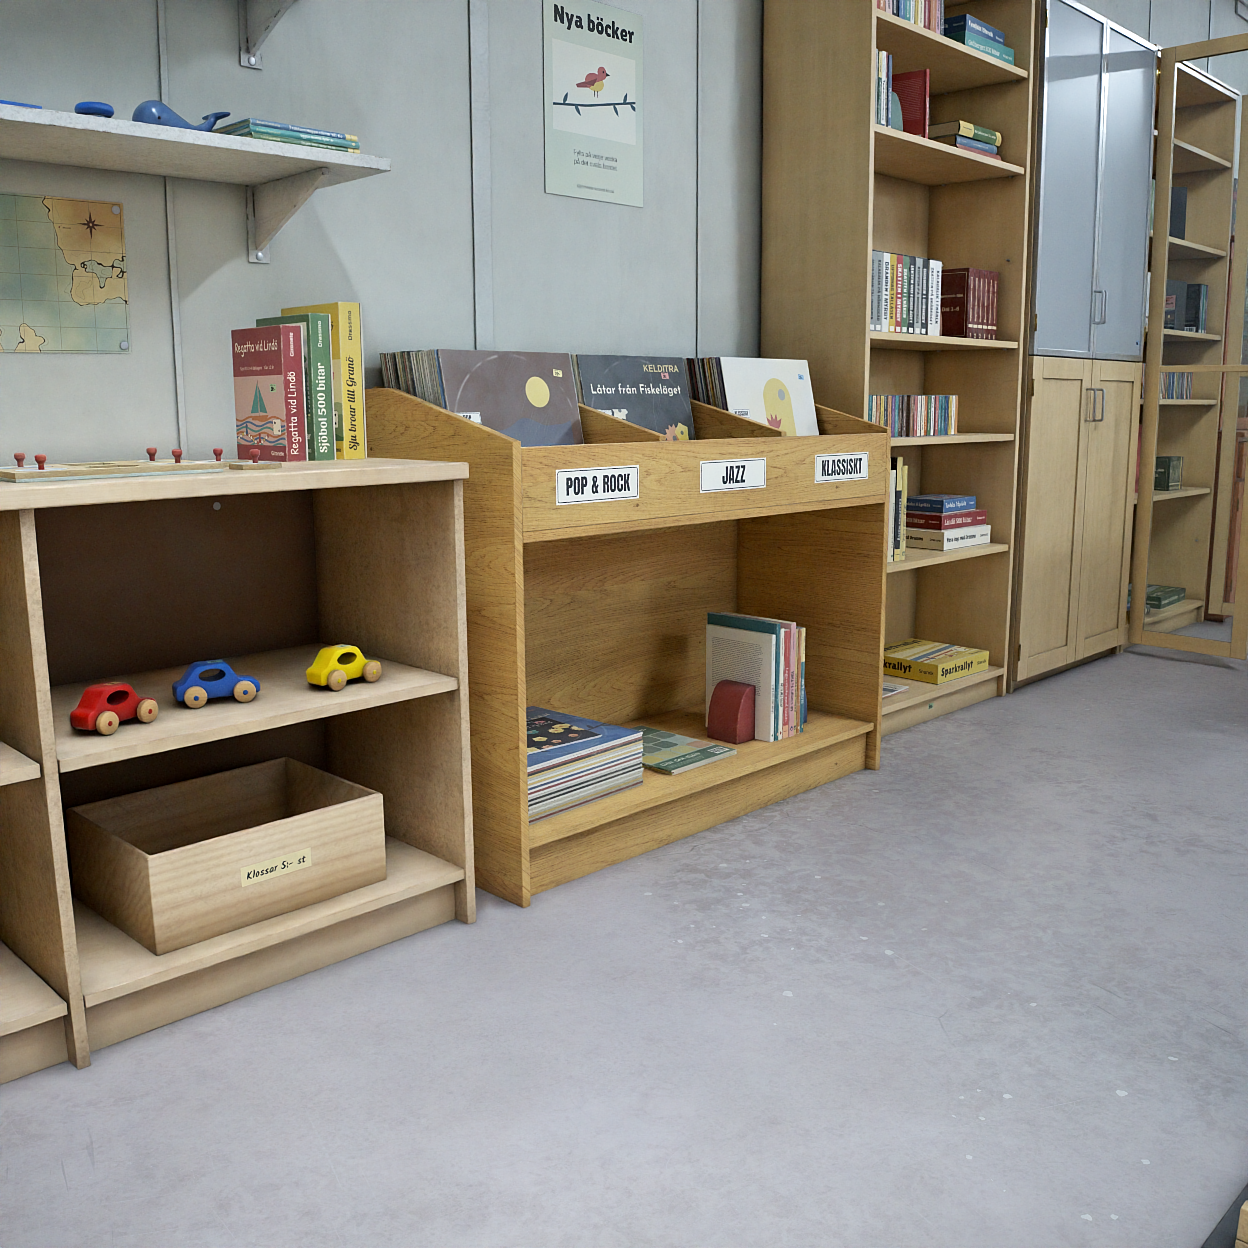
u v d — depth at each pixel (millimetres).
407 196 2282
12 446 1833
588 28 2541
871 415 3010
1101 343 3738
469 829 2012
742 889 2180
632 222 2709
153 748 1604
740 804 2557
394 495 2020
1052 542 3656
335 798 2036
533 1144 1425
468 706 1978
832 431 2829
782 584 2995
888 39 2914
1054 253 3444
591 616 2743
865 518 2796
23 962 1668
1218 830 2445
